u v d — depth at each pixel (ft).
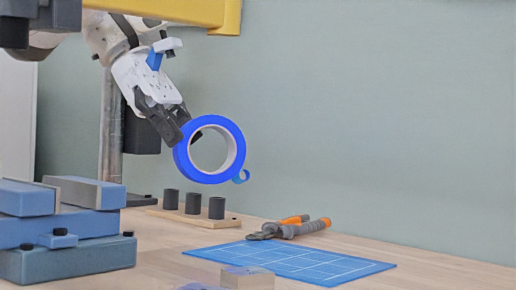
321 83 4.195
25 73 5.547
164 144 5.130
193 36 4.923
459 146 3.624
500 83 3.484
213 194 4.799
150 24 3.953
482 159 3.545
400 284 2.949
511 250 3.454
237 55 4.646
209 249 3.376
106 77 4.644
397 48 3.858
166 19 3.698
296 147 4.322
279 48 4.409
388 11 3.895
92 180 3.061
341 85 4.101
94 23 3.852
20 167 5.575
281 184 4.402
